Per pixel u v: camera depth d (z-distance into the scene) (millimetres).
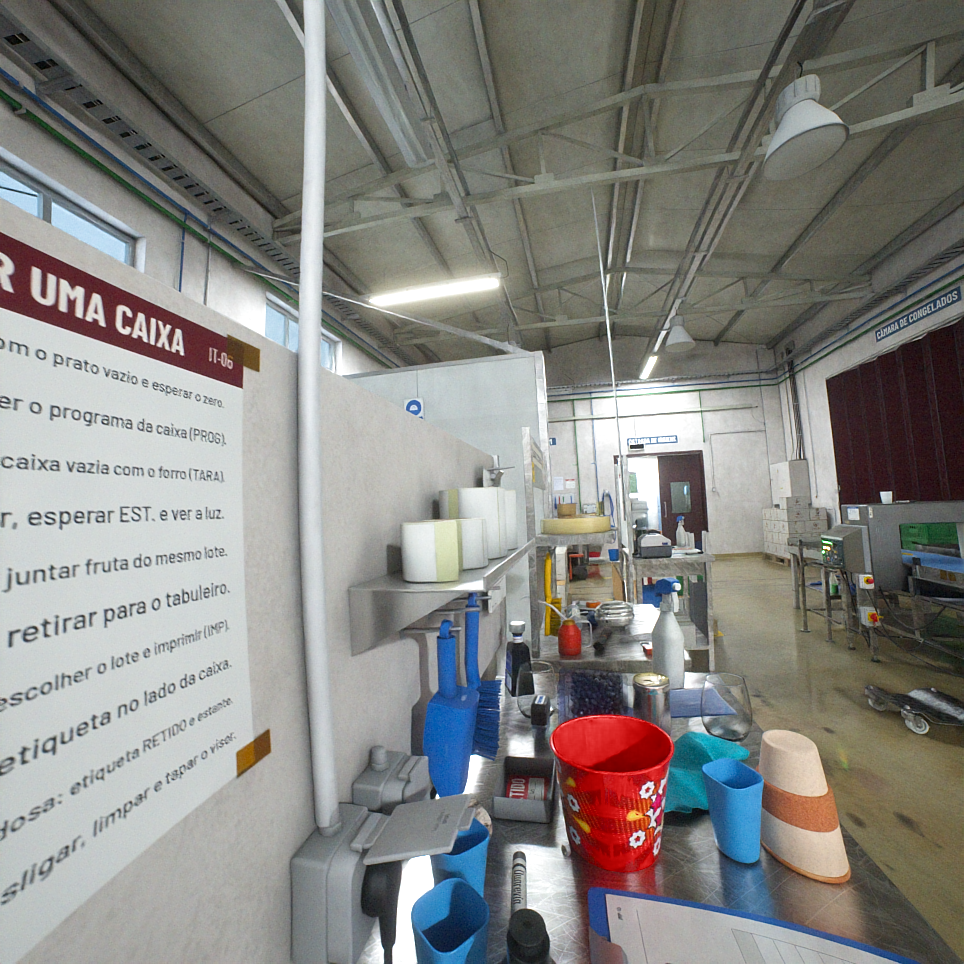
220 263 3818
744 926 459
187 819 245
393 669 546
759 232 5686
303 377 378
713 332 9242
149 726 227
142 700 225
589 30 3306
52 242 197
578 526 1431
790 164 2661
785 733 586
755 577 6890
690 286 7247
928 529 4632
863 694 2696
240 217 3735
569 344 10460
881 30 3346
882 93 3758
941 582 2877
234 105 3355
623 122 4087
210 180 3708
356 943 317
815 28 2474
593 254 6713
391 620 443
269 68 3145
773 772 552
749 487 9328
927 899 1419
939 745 2174
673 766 736
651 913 473
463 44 3238
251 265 4230
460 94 3646
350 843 340
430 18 3028
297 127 3654
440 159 3336
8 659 172
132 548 227
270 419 352
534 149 4416
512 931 311
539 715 888
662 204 5447
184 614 257
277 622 343
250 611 314
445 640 557
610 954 426
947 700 2372
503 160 4504
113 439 220
